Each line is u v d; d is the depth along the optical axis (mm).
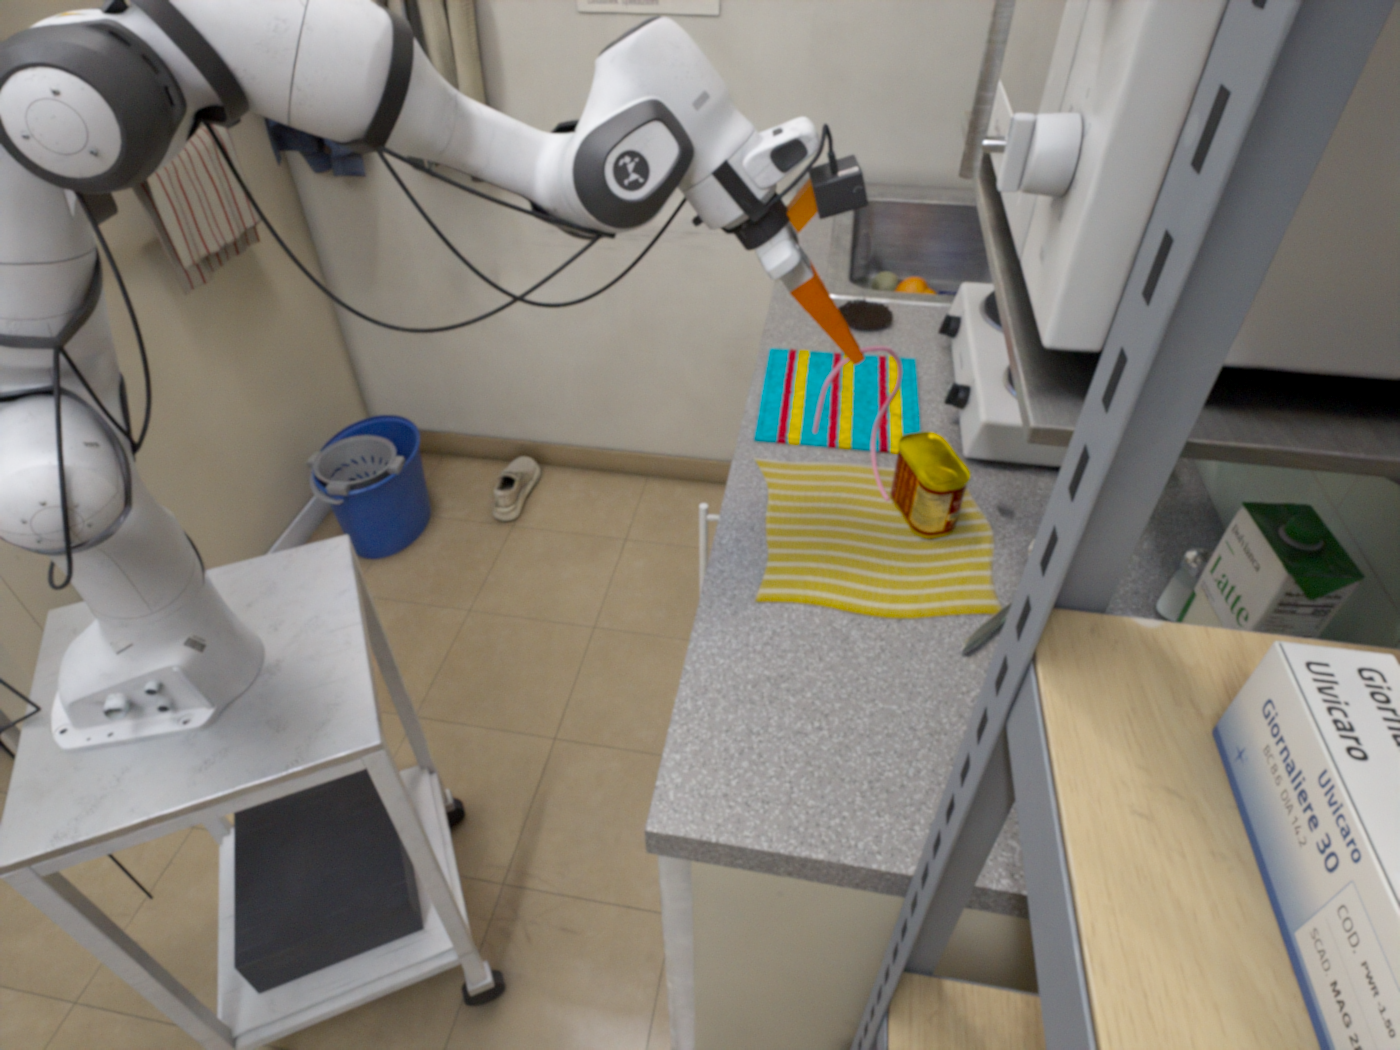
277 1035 1223
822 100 1767
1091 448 282
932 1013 598
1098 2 412
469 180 2026
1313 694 257
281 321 2123
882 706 797
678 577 2198
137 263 1666
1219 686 324
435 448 2611
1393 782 234
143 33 574
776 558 951
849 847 691
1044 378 452
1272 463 408
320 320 2284
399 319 2329
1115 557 336
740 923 791
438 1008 1423
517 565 2239
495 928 1522
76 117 544
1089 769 297
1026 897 663
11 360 678
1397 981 205
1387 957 209
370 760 930
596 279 2138
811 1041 963
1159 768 297
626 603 2130
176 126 593
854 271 1862
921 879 502
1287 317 410
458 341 2342
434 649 2022
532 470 2485
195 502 1897
